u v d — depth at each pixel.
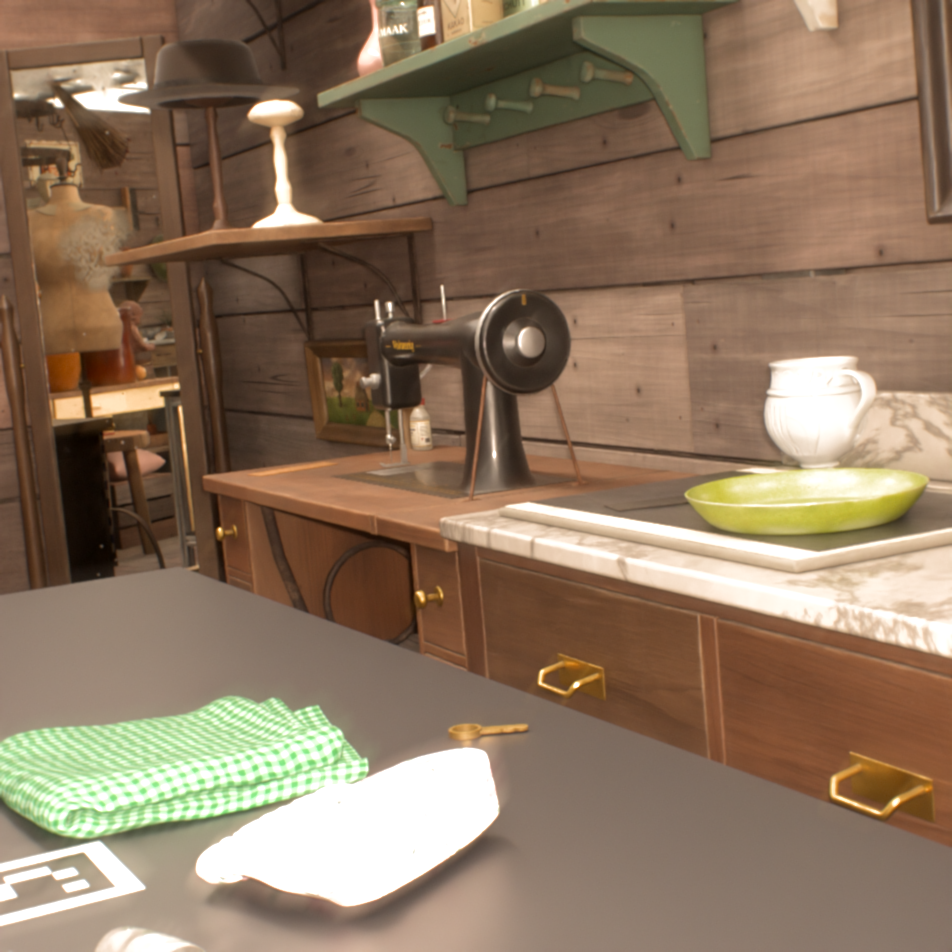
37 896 0.801
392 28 2.759
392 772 0.805
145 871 0.824
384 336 2.297
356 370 3.078
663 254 2.104
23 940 0.747
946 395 1.630
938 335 1.667
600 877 0.762
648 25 1.927
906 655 1.084
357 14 2.884
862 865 0.749
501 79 2.398
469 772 0.811
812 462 1.559
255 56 3.384
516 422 2.062
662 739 1.382
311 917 0.743
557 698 1.546
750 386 1.970
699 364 2.063
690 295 2.061
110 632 1.459
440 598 1.821
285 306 3.424
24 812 0.908
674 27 1.943
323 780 0.924
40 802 0.889
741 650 1.258
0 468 3.731
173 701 1.179
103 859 0.848
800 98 1.816
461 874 0.781
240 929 0.737
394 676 1.196
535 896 0.745
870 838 0.782
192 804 0.902
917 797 1.081
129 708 1.170
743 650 1.255
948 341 1.655
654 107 2.079
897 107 1.678
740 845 0.788
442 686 1.154
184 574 1.745
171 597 1.611
